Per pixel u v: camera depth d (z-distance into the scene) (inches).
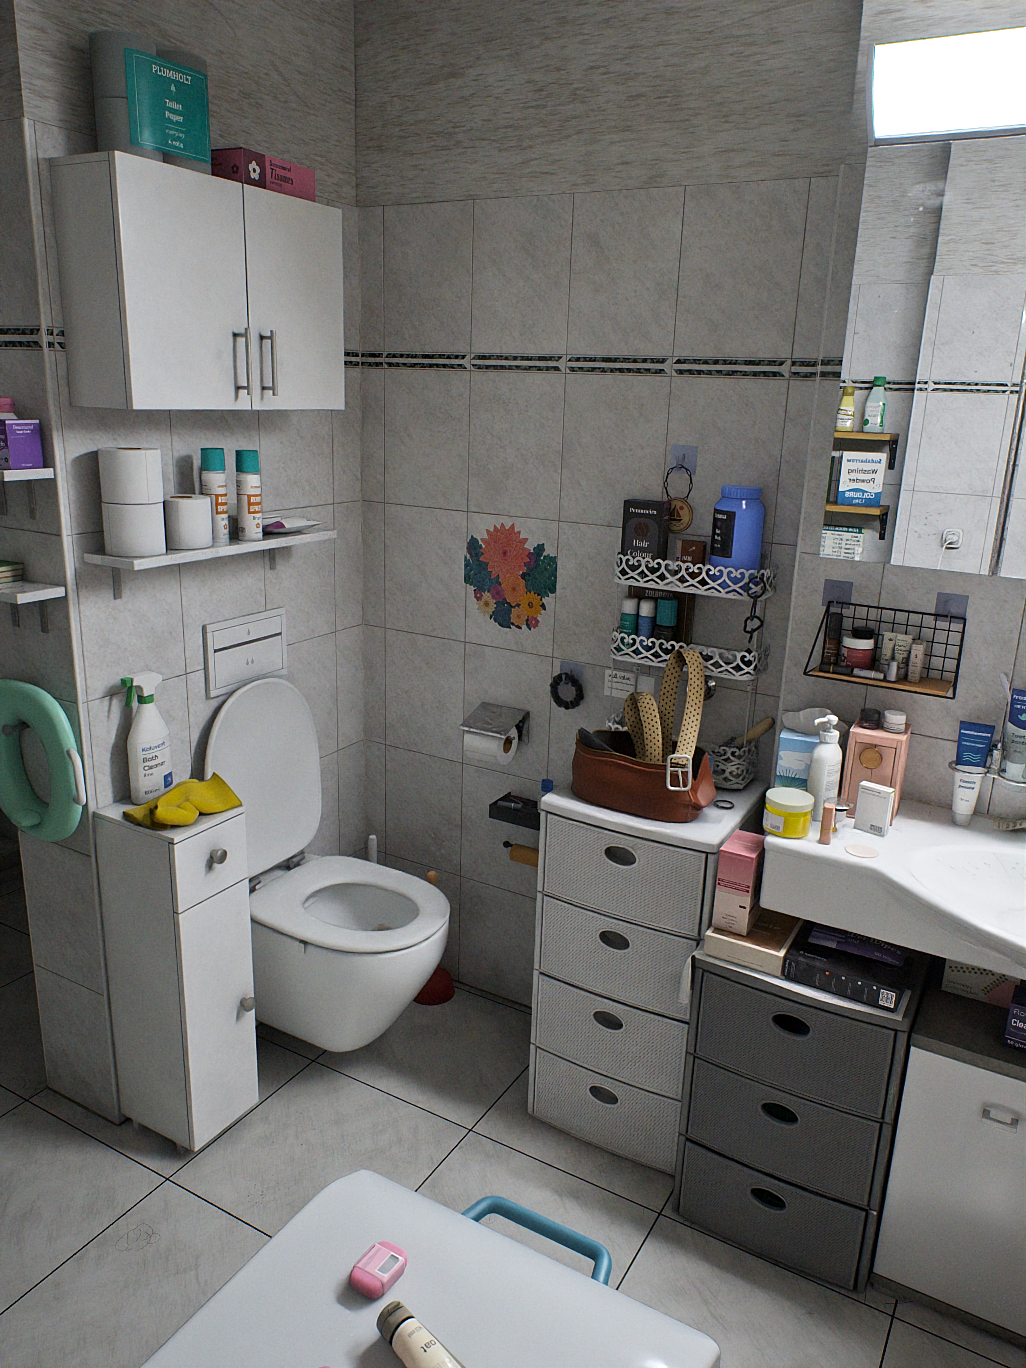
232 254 74.95
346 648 105.43
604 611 92.66
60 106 68.70
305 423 94.34
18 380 72.58
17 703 77.92
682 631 87.62
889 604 76.68
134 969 82.75
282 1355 32.56
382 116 92.51
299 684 99.91
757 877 73.74
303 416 93.95
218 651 88.85
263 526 87.01
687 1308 73.13
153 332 70.07
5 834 135.24
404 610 103.98
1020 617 72.42
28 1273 74.04
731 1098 75.77
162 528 76.04
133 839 78.80
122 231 66.61
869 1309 73.58
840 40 72.95
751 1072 74.30
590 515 91.12
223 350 75.76
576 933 83.99
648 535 85.24
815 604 79.45
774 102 76.05
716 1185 78.03
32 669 79.72
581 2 81.36
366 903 98.85
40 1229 77.88
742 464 83.25
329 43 89.21
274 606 94.90
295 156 88.00
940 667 75.91
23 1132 87.74
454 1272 35.87
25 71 66.21
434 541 100.16
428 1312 34.24
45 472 72.36
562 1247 77.96
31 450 71.47
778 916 76.65
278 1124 89.77
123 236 66.74
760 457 82.39
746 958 72.62
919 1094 69.73
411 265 94.25
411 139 91.60
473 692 102.07
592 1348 33.20
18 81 66.20
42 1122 88.99
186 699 87.33
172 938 79.26
